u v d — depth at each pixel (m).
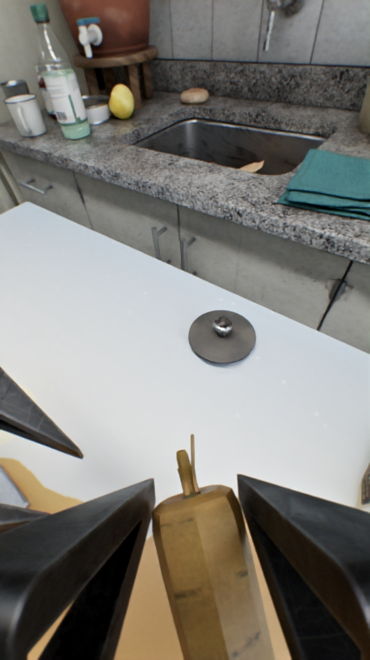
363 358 0.368
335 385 0.347
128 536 0.090
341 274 0.464
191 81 0.921
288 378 0.358
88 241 0.587
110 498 0.085
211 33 0.815
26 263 0.553
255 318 0.424
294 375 0.360
